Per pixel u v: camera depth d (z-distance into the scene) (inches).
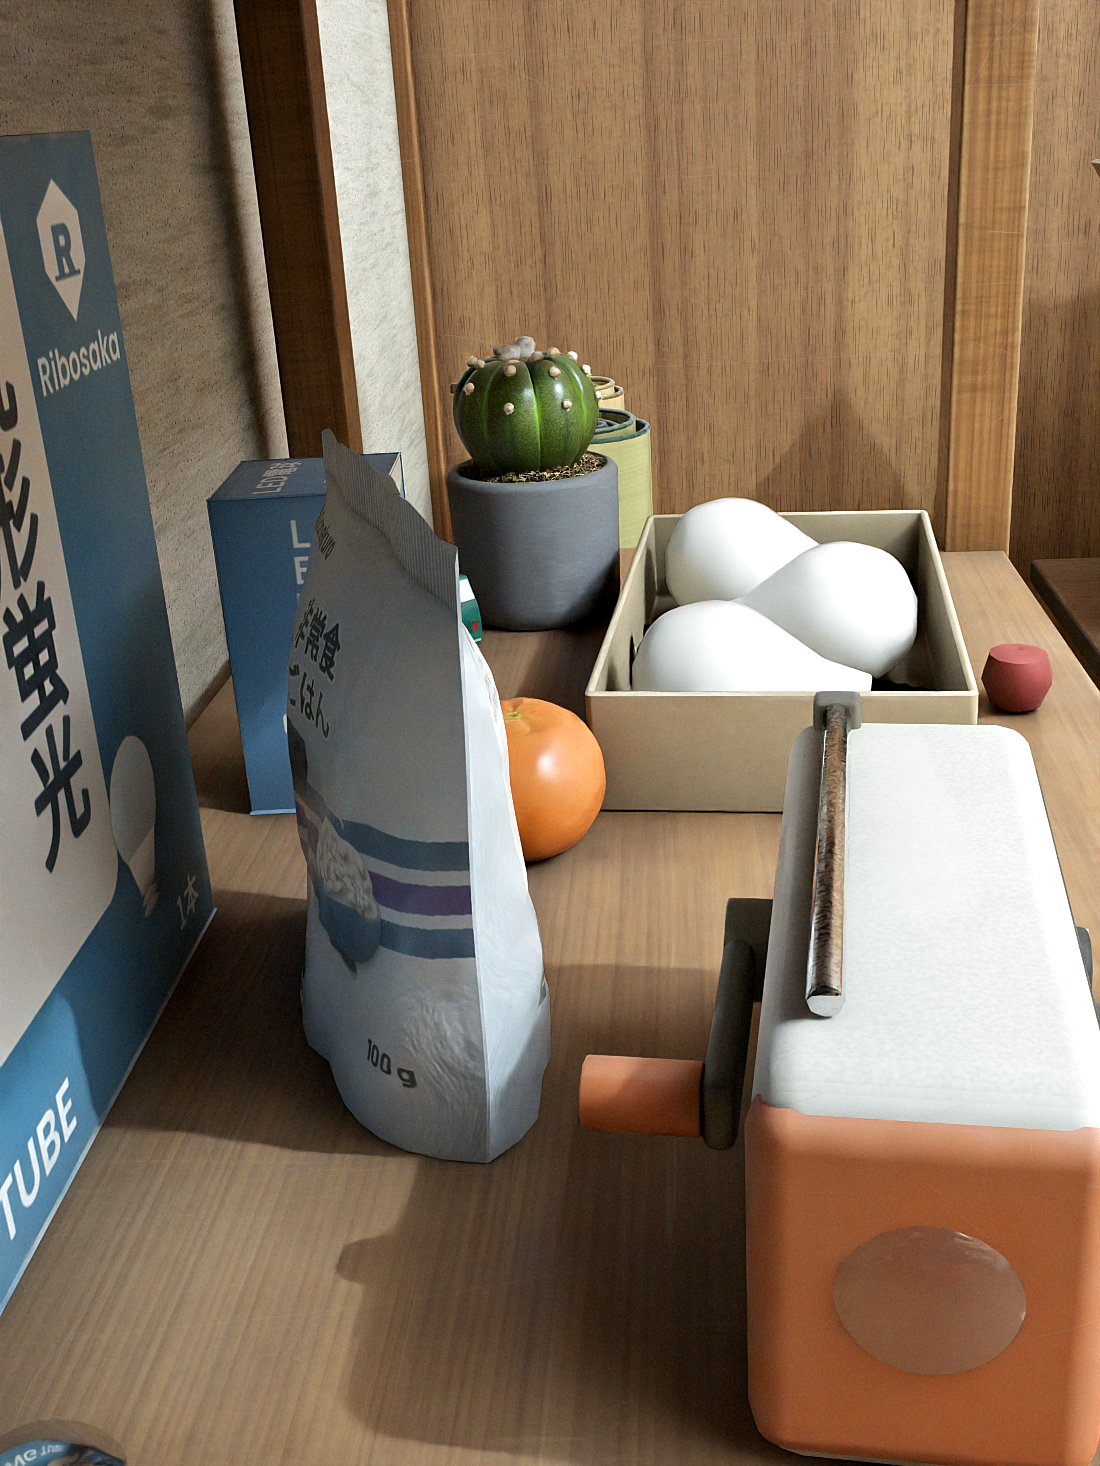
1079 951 12.53
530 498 30.26
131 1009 17.94
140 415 28.25
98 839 17.07
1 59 22.85
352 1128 16.56
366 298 48.25
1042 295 55.28
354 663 15.26
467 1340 13.64
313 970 17.39
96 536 17.28
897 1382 11.45
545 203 55.37
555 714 21.93
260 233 36.47
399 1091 15.83
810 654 23.89
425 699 13.89
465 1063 15.34
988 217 32.27
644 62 53.35
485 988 15.05
